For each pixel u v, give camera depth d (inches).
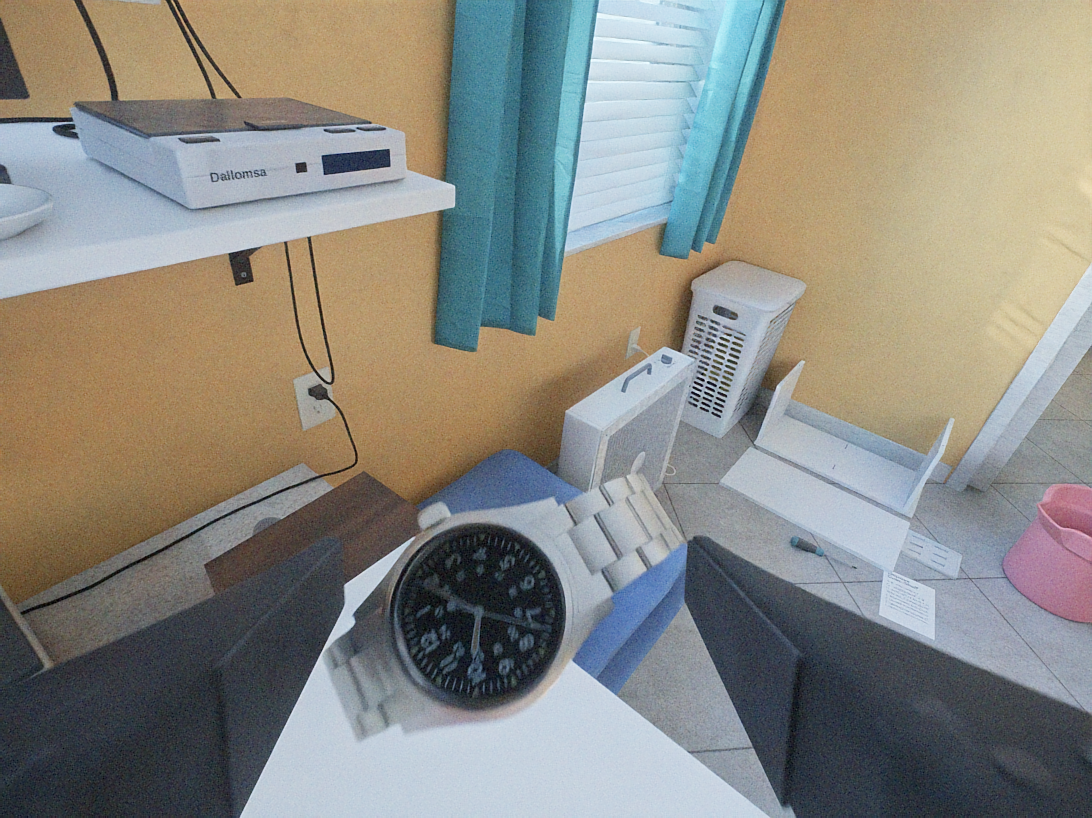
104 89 25.26
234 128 17.89
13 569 30.58
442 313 46.62
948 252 75.88
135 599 31.12
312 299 37.94
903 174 75.59
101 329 29.07
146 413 32.60
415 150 39.35
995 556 75.51
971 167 70.98
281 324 36.92
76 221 14.99
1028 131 66.52
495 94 37.02
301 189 18.49
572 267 61.16
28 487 29.50
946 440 76.83
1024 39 63.80
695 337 85.94
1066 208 67.08
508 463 56.48
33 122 23.48
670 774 15.80
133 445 32.78
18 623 23.71
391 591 4.22
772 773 3.37
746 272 88.08
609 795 15.21
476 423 59.35
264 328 36.11
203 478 37.19
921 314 80.68
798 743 3.14
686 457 86.51
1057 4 61.25
